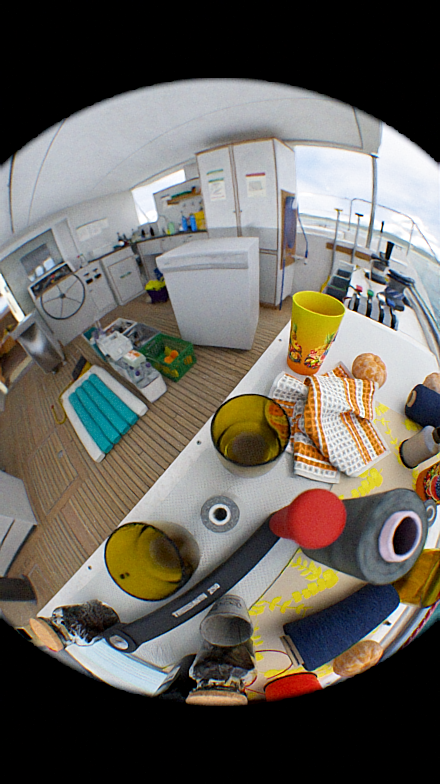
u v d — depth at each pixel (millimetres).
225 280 1068
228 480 218
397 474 174
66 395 1469
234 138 634
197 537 176
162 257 982
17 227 728
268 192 968
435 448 128
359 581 102
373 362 235
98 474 1037
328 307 248
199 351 1660
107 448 1095
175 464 238
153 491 216
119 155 568
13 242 915
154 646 64
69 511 858
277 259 1482
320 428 207
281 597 115
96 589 118
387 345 336
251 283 1137
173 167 1295
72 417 1244
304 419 213
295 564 140
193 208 1828
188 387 1417
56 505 873
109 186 1308
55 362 1701
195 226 1691
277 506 190
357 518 79
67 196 918
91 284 2117
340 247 1337
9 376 2139
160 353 1677
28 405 1543
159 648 63
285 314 1925
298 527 83
